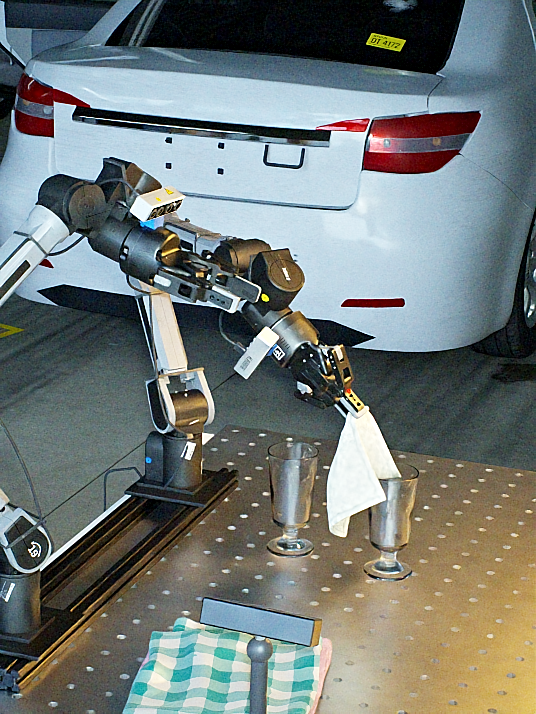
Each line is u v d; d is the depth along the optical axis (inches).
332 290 223.22
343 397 101.75
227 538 110.13
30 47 310.83
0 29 311.05
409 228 220.38
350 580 104.88
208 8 258.63
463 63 237.30
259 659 73.58
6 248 89.06
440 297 224.44
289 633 72.60
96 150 231.29
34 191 235.89
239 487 117.95
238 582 104.24
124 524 109.75
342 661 95.35
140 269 90.75
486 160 227.27
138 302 113.98
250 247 103.68
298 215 221.83
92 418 230.21
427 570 106.45
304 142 219.82
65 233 89.62
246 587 103.64
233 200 225.54
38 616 94.54
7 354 254.08
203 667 91.38
